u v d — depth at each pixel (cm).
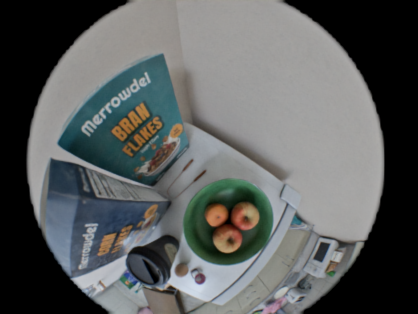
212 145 35.2
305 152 23.5
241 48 12.9
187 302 72.3
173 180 30.8
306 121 17.0
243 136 39.9
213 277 18.6
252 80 19.1
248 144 41.8
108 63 8.1
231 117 35.5
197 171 31.9
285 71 11.8
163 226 25.5
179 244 23.5
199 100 37.5
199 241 21.5
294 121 19.9
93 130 7.4
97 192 6.3
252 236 21.9
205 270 19.9
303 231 70.9
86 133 6.6
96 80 8.5
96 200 5.6
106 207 6.9
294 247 65.9
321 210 32.2
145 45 11.1
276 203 27.3
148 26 6.7
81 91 6.9
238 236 18.5
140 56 12.7
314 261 32.4
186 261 21.2
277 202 27.4
